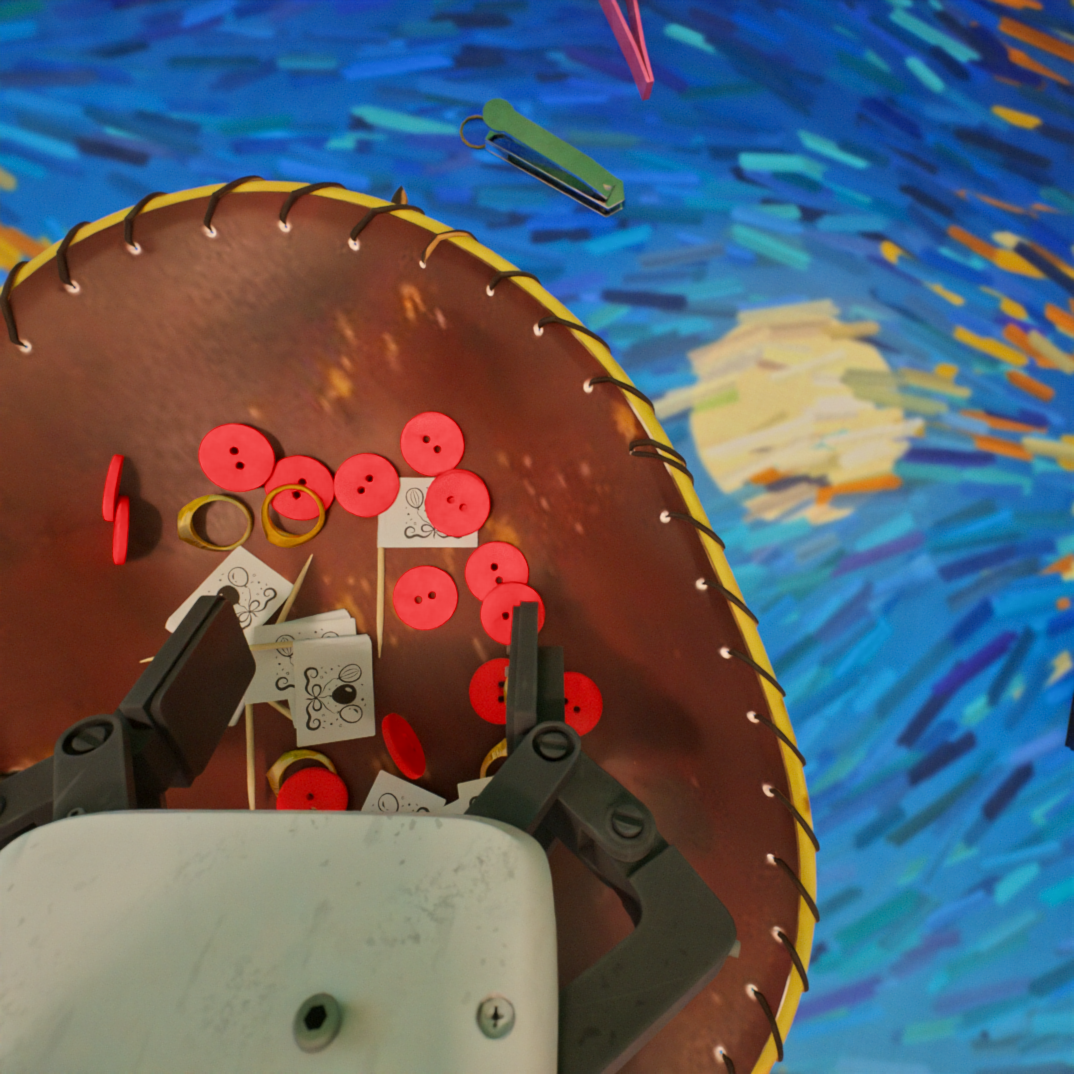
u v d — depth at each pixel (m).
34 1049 0.076
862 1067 0.210
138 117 0.222
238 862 0.098
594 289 0.227
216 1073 0.075
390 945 0.088
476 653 0.212
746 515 0.223
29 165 0.218
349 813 0.108
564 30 0.235
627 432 0.183
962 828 0.219
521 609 0.159
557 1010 0.093
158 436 0.194
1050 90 0.245
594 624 0.208
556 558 0.211
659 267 0.229
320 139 0.225
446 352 0.199
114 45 0.224
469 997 0.084
